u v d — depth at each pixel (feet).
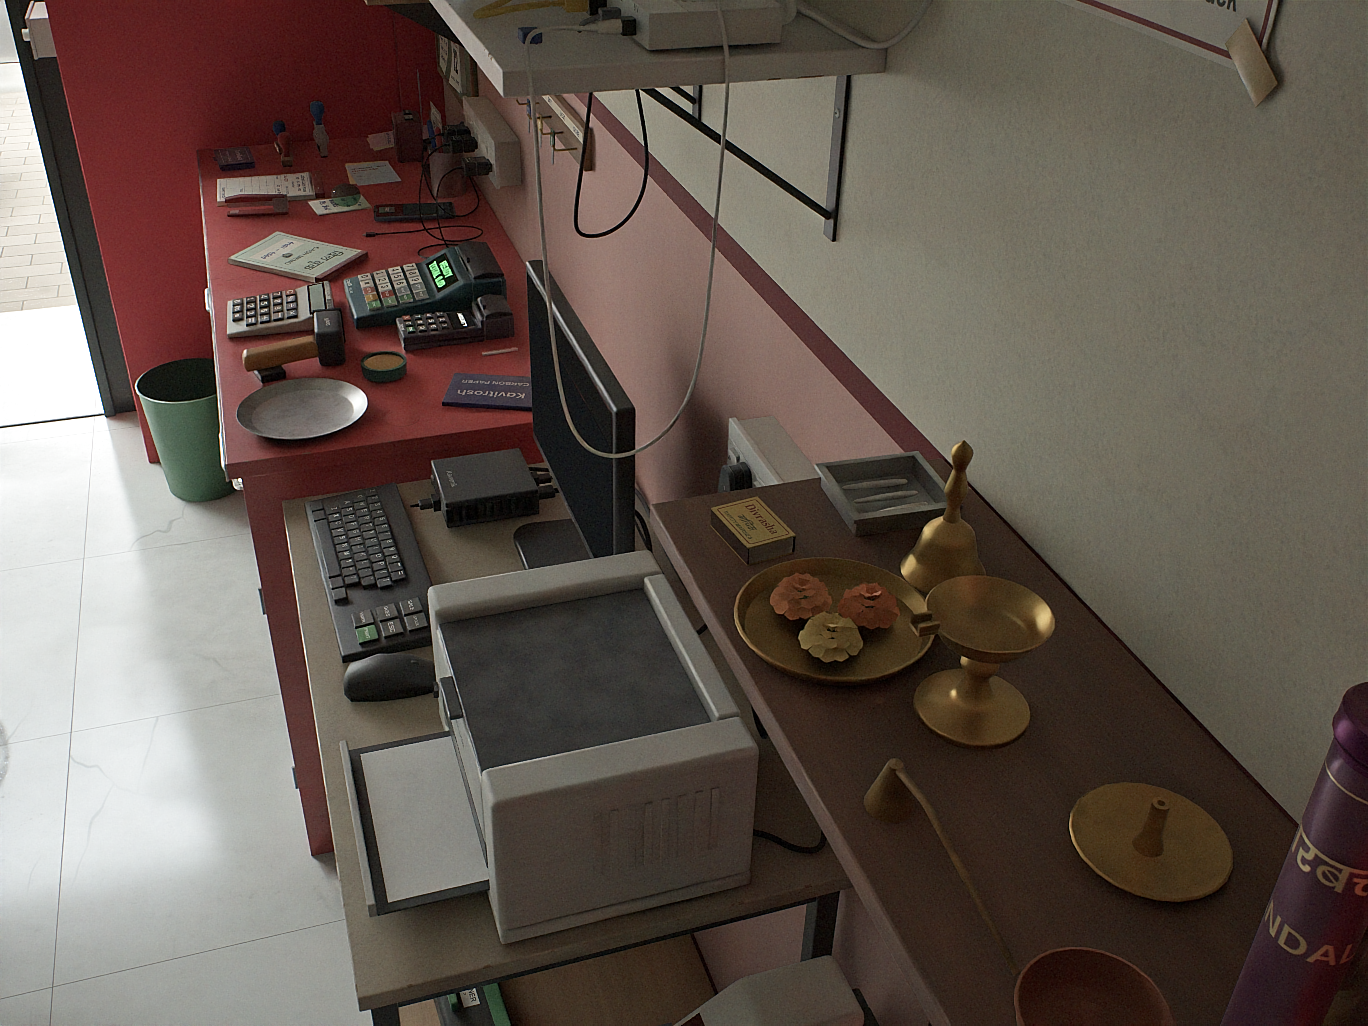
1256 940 1.750
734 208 4.545
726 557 2.977
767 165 4.202
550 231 7.366
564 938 4.099
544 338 5.553
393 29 9.912
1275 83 2.098
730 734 4.003
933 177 3.208
